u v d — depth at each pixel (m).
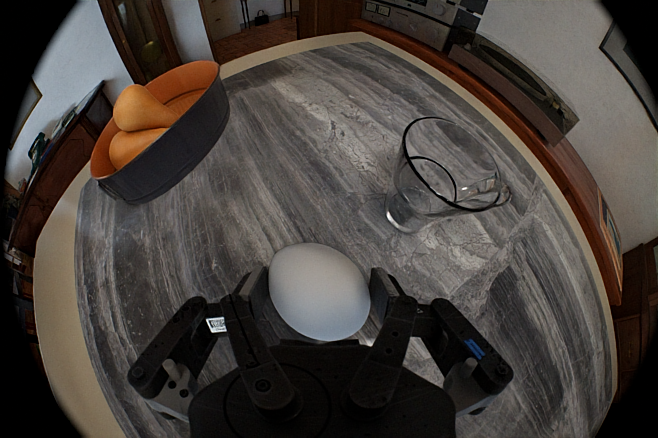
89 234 0.154
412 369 0.139
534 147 0.385
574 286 0.169
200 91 0.277
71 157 0.391
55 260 0.112
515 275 0.178
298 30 1.617
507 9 0.325
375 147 0.237
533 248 0.194
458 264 0.182
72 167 0.424
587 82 0.229
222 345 0.137
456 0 0.301
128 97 0.127
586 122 0.325
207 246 0.174
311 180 0.211
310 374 0.052
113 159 0.154
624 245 0.255
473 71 0.419
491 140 0.275
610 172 0.287
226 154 0.221
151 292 0.145
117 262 0.149
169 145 0.160
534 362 0.128
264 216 0.191
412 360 0.143
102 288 0.130
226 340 0.140
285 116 0.253
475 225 0.202
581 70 0.225
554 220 0.219
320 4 0.999
